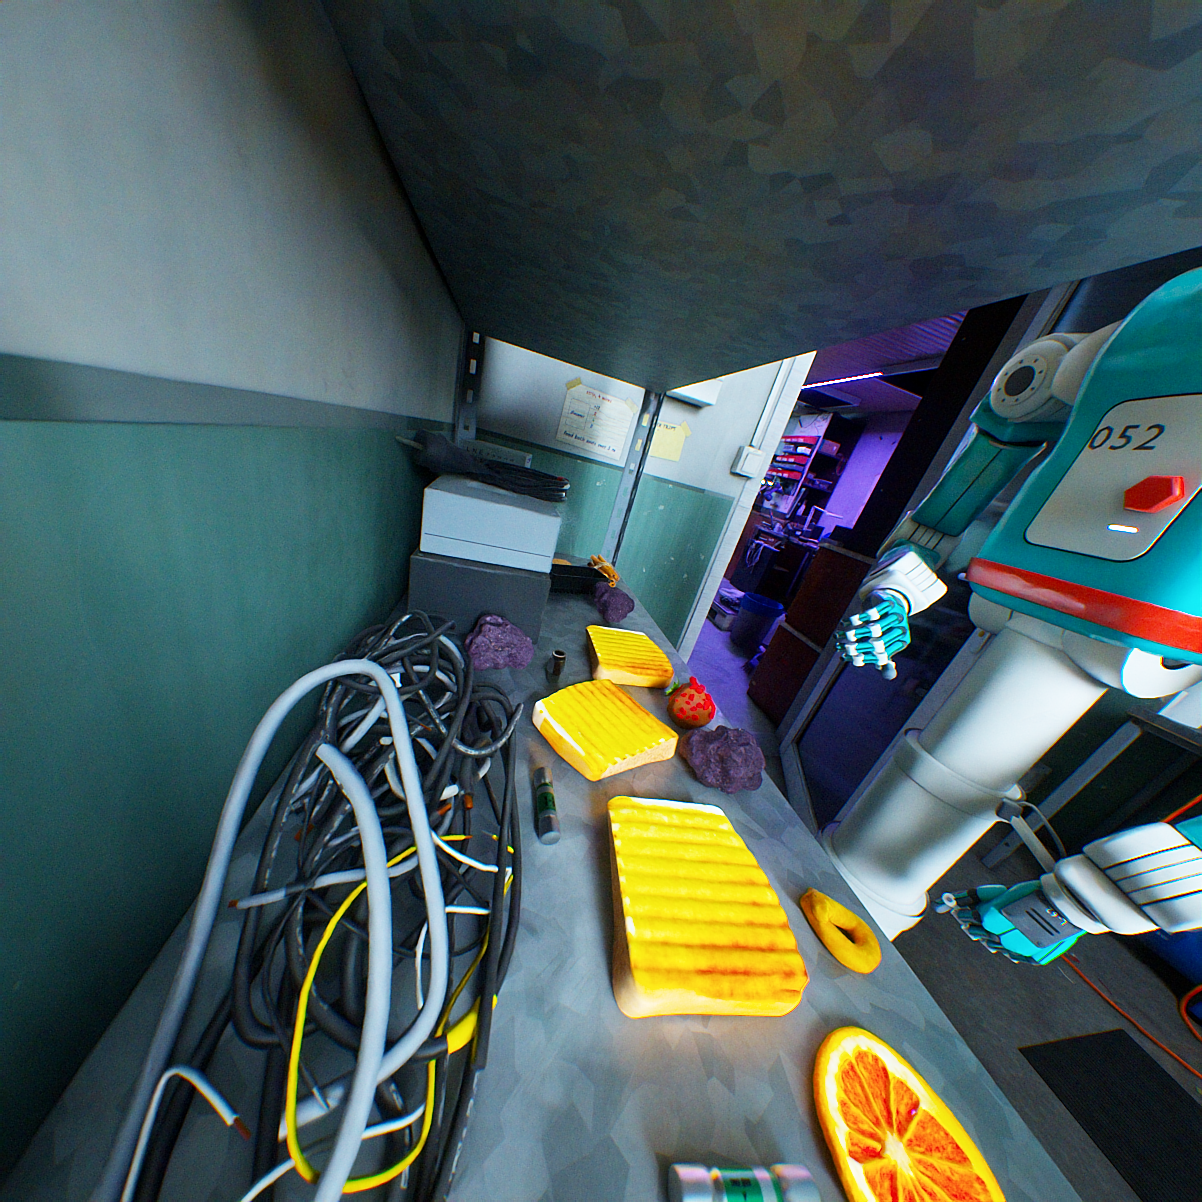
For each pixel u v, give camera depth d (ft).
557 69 0.546
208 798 0.616
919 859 1.524
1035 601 1.225
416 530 1.841
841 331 1.071
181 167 0.414
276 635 0.742
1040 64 0.400
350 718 0.694
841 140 0.536
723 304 1.103
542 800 0.840
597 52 0.508
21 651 0.334
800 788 5.277
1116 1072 3.401
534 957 0.615
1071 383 1.254
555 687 1.313
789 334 1.178
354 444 0.967
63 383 0.333
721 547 4.611
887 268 0.768
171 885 0.563
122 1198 0.342
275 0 0.505
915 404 12.022
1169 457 1.006
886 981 0.716
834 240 0.731
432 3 0.504
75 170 0.323
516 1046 0.521
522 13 0.486
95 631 0.395
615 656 1.472
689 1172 0.436
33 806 0.363
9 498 0.310
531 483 1.516
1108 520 1.093
